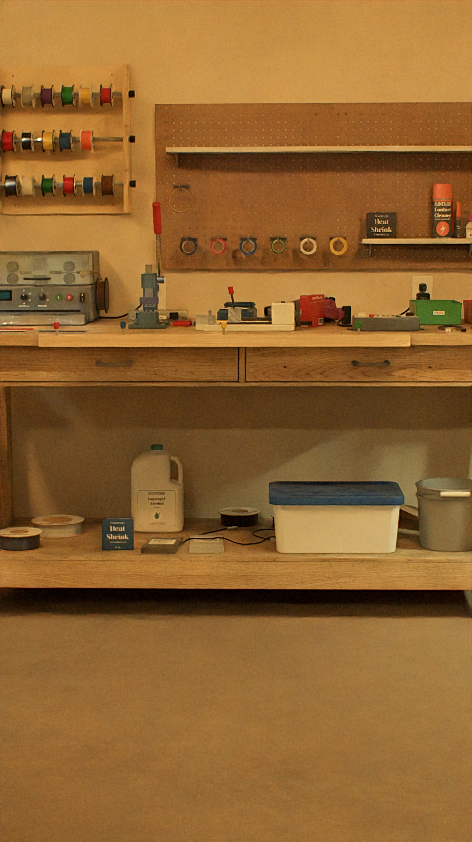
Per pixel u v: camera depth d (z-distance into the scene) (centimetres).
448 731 366.7
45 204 517.9
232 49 509.6
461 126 507.5
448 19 505.4
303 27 507.7
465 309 497.2
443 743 358.4
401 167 510.1
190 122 510.9
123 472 530.5
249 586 468.0
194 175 513.3
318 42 508.1
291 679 409.0
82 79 511.7
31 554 472.1
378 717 377.4
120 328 474.0
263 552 473.7
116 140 507.6
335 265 515.4
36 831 307.6
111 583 469.7
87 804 321.9
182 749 355.3
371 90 509.5
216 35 509.2
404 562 465.1
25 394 528.2
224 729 369.1
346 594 500.9
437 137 508.3
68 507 533.0
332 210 513.0
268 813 316.7
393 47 507.3
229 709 384.2
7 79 512.7
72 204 517.5
